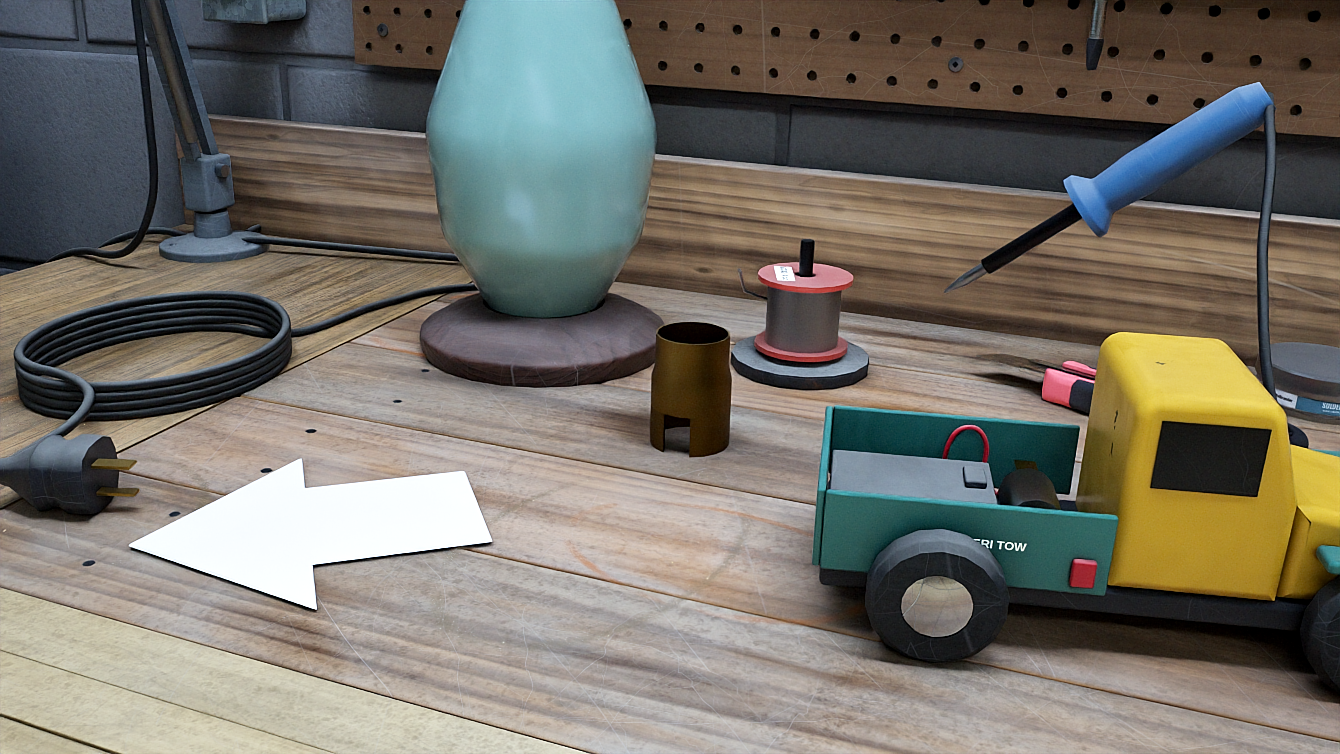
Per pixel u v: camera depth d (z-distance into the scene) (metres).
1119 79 0.685
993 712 0.382
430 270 0.863
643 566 0.466
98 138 1.009
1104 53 0.683
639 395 0.639
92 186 1.029
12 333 0.707
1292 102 0.657
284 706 0.374
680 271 0.830
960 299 0.766
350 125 0.914
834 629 0.428
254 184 0.939
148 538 0.469
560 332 0.661
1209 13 0.682
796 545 0.485
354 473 0.538
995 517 0.398
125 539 0.473
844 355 0.686
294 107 0.927
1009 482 0.442
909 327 0.766
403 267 0.869
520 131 0.607
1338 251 0.677
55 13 0.984
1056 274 0.739
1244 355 0.714
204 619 0.420
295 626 0.418
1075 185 0.624
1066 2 0.682
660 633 0.421
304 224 0.934
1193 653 0.417
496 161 0.613
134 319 0.697
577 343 0.655
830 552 0.411
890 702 0.386
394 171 0.889
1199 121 0.594
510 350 0.648
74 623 0.415
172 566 0.454
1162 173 0.606
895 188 0.758
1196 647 0.421
